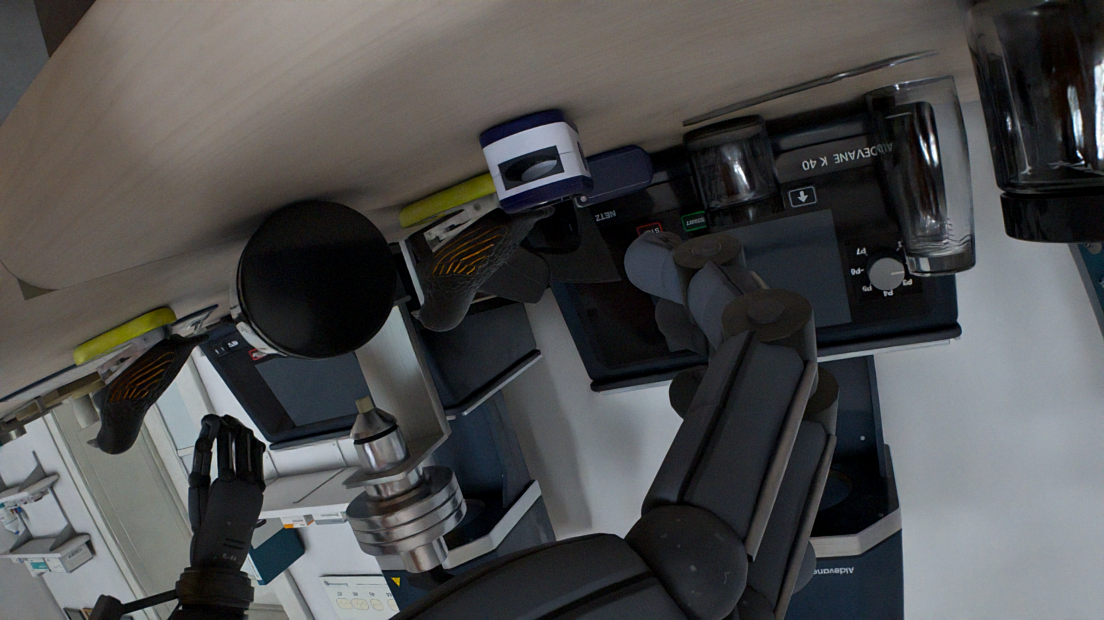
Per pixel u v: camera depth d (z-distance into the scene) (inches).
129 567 96.48
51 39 6.01
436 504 21.12
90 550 102.56
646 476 48.90
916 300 19.86
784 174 18.86
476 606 2.32
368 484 21.08
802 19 5.80
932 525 40.42
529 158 8.32
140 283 10.06
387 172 9.10
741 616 2.88
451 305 15.03
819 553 26.88
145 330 14.96
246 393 36.22
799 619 28.79
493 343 35.00
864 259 19.67
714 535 2.47
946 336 20.26
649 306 23.95
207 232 8.25
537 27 4.42
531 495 42.69
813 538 26.73
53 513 104.13
